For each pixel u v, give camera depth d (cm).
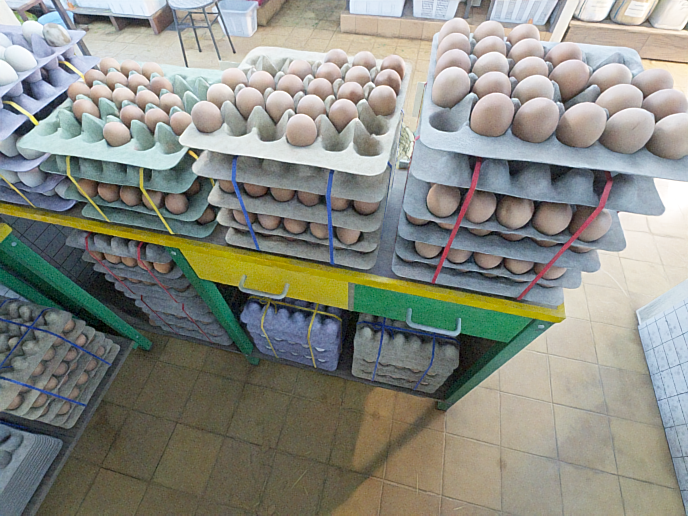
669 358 129.6
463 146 38.9
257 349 131.7
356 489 117.3
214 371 141.1
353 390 135.9
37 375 103.4
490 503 114.4
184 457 123.6
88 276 149.7
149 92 61.5
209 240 70.8
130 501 116.3
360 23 304.1
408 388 122.6
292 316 104.8
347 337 133.8
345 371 126.4
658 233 177.6
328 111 51.1
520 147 38.6
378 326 103.7
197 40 289.6
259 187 57.9
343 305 76.8
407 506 114.4
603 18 268.1
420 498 115.6
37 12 329.4
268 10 324.6
